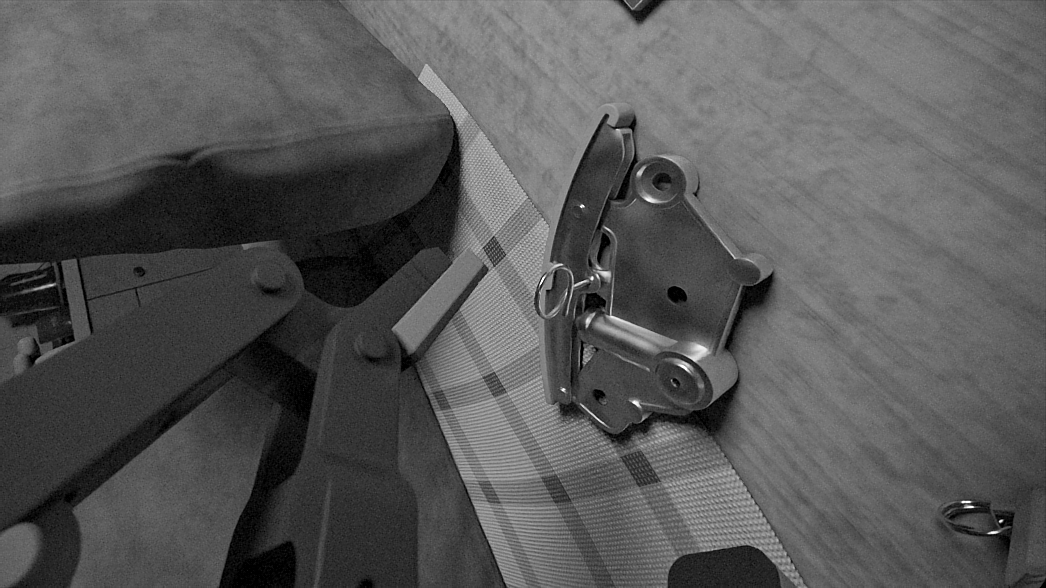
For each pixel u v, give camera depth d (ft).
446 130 0.628
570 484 0.599
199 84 0.508
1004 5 0.287
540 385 0.613
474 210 0.662
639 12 0.447
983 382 0.316
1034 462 0.304
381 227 0.864
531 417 0.636
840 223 0.356
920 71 0.315
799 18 0.357
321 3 0.777
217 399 0.663
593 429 0.556
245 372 0.250
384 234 0.860
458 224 0.695
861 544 0.380
